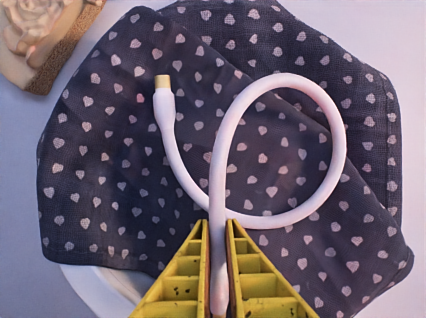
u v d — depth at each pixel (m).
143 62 0.223
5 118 0.304
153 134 0.232
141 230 0.248
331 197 0.223
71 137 0.217
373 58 0.323
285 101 0.232
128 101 0.228
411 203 0.316
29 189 0.302
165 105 0.216
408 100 0.322
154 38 0.219
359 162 0.228
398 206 0.223
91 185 0.227
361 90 0.225
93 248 0.217
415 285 0.312
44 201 0.212
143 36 0.218
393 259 0.213
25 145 0.304
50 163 0.213
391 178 0.223
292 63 0.230
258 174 0.222
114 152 0.235
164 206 0.238
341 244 0.219
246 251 0.153
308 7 0.323
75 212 0.216
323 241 0.223
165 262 0.247
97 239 0.222
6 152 0.303
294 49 0.227
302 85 0.200
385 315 0.309
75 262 0.211
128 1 0.315
